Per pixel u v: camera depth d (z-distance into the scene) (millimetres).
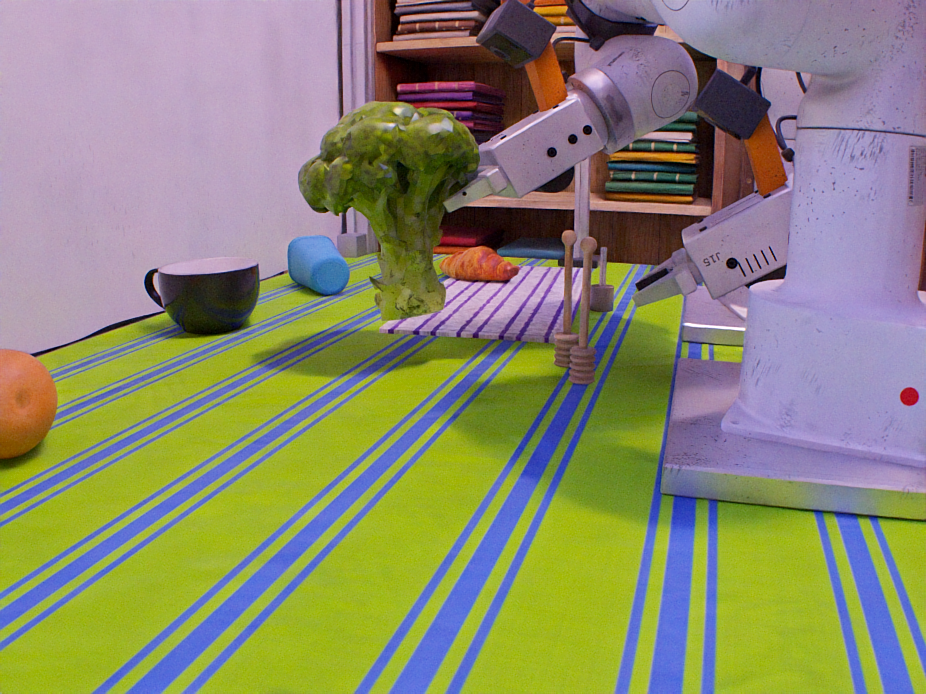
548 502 367
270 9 946
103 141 708
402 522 348
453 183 596
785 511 349
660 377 565
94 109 688
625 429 461
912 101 340
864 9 320
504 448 434
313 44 1086
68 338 676
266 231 1000
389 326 711
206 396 525
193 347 657
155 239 788
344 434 456
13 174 597
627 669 243
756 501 355
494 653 254
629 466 407
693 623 266
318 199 559
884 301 368
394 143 523
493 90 1704
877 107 344
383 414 490
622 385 546
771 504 353
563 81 599
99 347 659
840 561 302
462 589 293
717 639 256
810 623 261
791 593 281
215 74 863
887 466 353
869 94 345
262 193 981
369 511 359
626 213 1851
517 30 561
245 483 387
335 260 870
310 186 552
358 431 461
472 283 931
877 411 359
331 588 293
